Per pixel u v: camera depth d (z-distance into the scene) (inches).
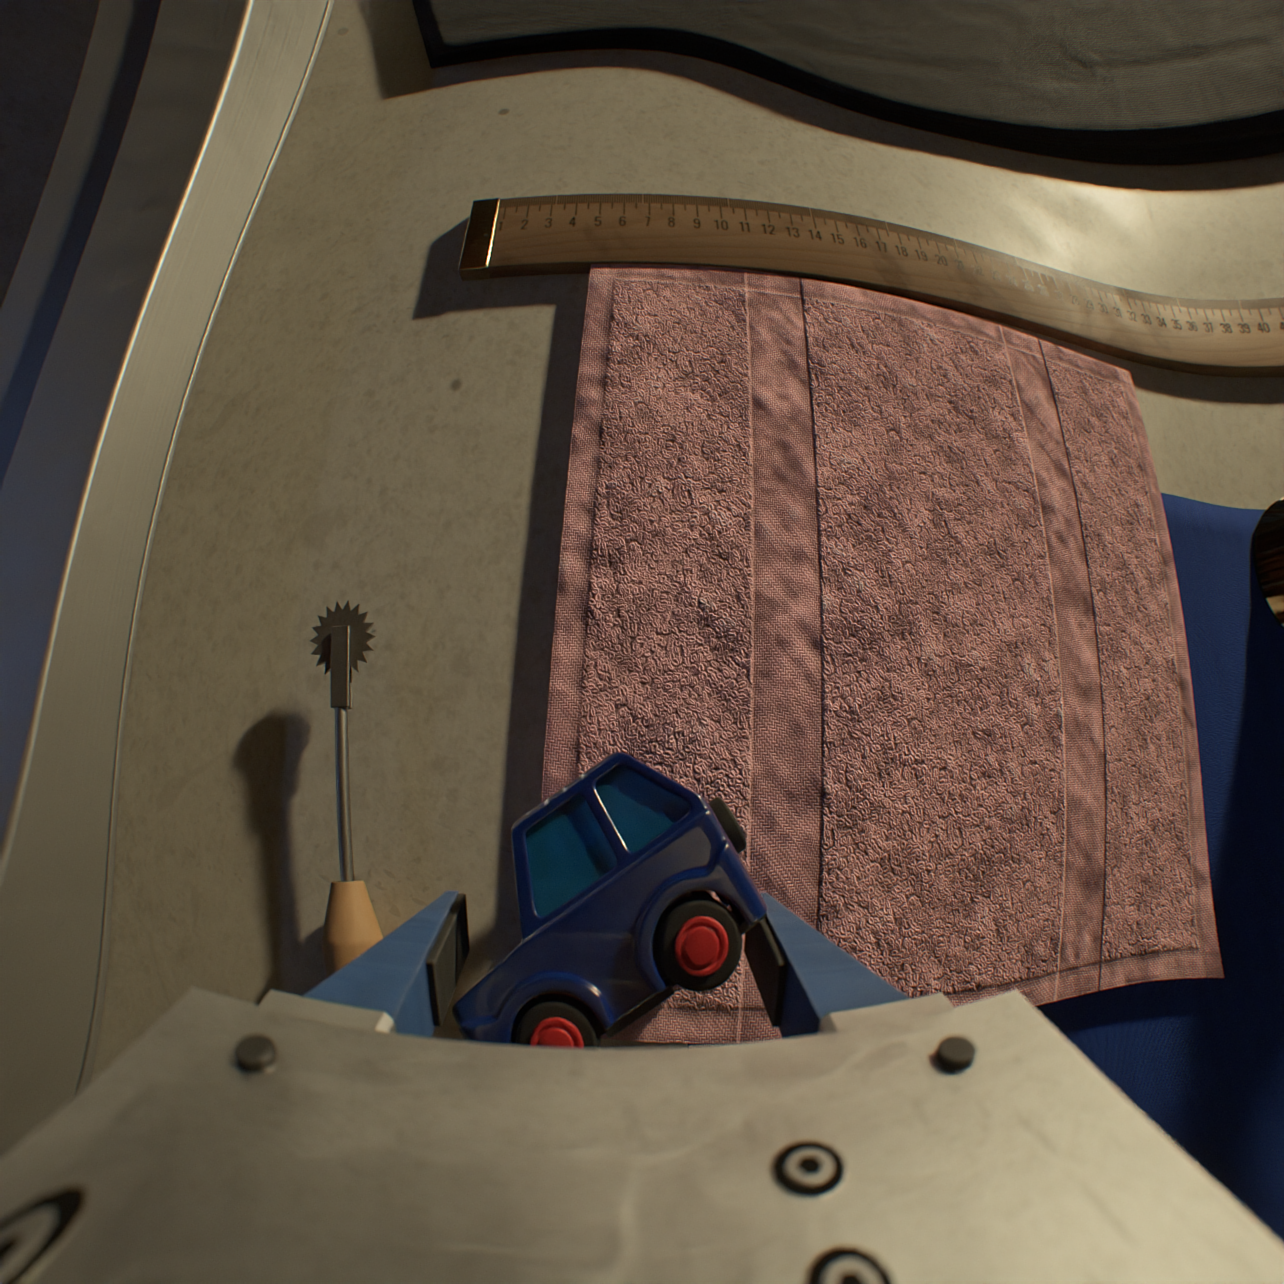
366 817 6.90
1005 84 9.93
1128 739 6.98
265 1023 2.73
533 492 7.79
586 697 7.05
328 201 9.14
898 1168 2.00
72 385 6.49
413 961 4.46
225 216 8.29
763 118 9.68
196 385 8.26
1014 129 9.58
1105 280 9.18
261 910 6.59
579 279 8.58
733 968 4.92
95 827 6.27
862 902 6.58
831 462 7.74
